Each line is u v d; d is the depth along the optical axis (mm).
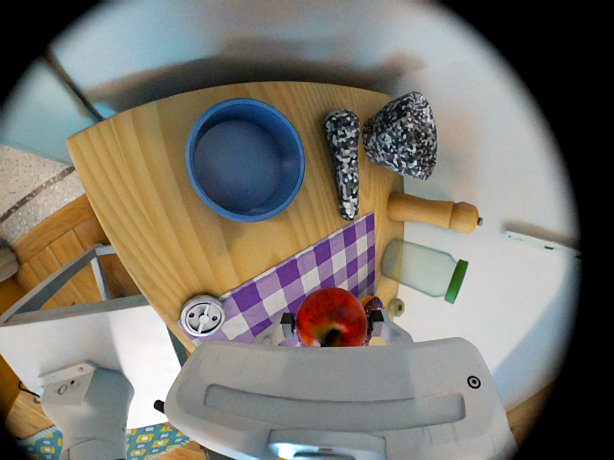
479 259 231
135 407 315
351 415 69
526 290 157
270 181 167
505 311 200
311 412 76
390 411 64
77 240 659
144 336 289
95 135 89
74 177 568
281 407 82
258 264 198
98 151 95
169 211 140
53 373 195
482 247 219
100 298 793
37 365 180
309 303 155
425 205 232
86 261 538
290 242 209
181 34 70
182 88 145
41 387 182
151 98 137
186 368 107
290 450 62
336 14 74
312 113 169
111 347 260
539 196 107
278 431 65
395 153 175
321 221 222
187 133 125
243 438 60
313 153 187
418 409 59
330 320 139
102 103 101
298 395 85
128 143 105
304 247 221
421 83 177
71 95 63
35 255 543
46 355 190
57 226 583
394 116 151
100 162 99
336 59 151
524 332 165
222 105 103
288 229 202
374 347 100
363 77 210
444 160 221
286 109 155
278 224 194
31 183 449
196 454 1666
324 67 172
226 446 58
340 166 188
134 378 298
